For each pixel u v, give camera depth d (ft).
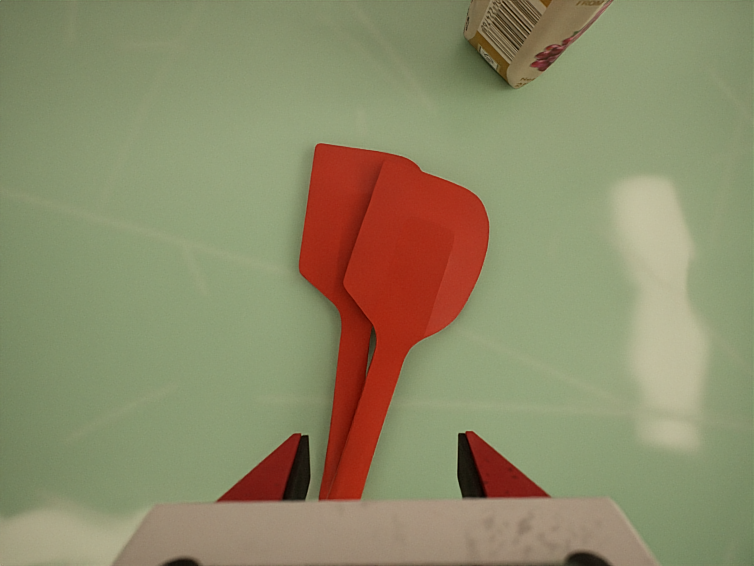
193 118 0.689
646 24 0.712
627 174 0.715
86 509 0.693
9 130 0.679
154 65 0.685
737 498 0.731
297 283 0.699
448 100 0.703
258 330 0.698
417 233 0.669
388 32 0.698
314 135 0.696
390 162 0.674
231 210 0.693
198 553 0.222
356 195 0.683
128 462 0.694
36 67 0.679
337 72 0.696
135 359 0.692
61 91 0.681
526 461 0.717
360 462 0.658
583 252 0.715
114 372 0.691
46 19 0.678
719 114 0.719
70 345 0.688
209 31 0.687
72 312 0.687
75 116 0.682
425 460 0.711
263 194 0.695
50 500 0.691
